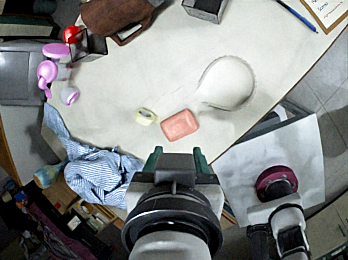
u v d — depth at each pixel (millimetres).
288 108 675
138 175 153
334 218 900
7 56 509
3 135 843
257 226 449
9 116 862
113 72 454
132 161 503
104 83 475
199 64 384
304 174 534
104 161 492
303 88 911
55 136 641
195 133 447
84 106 528
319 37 270
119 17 301
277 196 462
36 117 1123
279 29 298
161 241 77
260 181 557
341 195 1010
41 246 3465
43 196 2273
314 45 282
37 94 701
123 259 2533
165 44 388
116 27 333
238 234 1493
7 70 541
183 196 107
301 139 499
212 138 439
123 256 2465
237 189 640
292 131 502
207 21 341
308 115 469
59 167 596
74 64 484
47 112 601
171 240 77
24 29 910
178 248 74
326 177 1036
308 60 300
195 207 93
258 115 384
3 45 471
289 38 298
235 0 303
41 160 1241
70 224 1330
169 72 411
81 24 427
